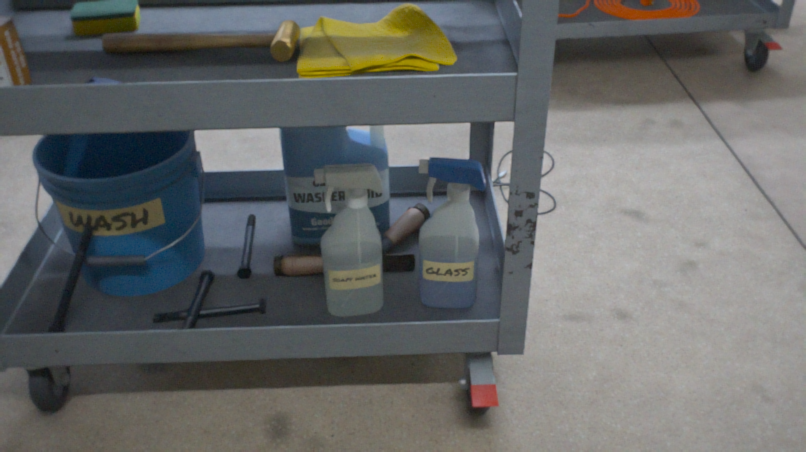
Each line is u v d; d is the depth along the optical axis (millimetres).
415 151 1940
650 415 1242
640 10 2322
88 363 1165
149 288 1287
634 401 1267
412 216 1386
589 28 2168
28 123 938
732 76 2271
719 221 1676
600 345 1373
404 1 1300
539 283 1514
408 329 1146
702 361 1338
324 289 1296
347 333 1147
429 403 1269
